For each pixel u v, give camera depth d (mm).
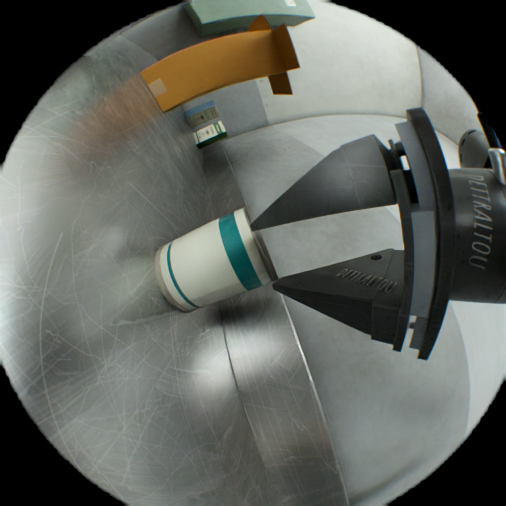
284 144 541
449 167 283
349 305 76
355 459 92
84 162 64
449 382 88
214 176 475
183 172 308
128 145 125
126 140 120
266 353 202
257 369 194
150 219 153
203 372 141
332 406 161
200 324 180
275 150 527
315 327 227
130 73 92
